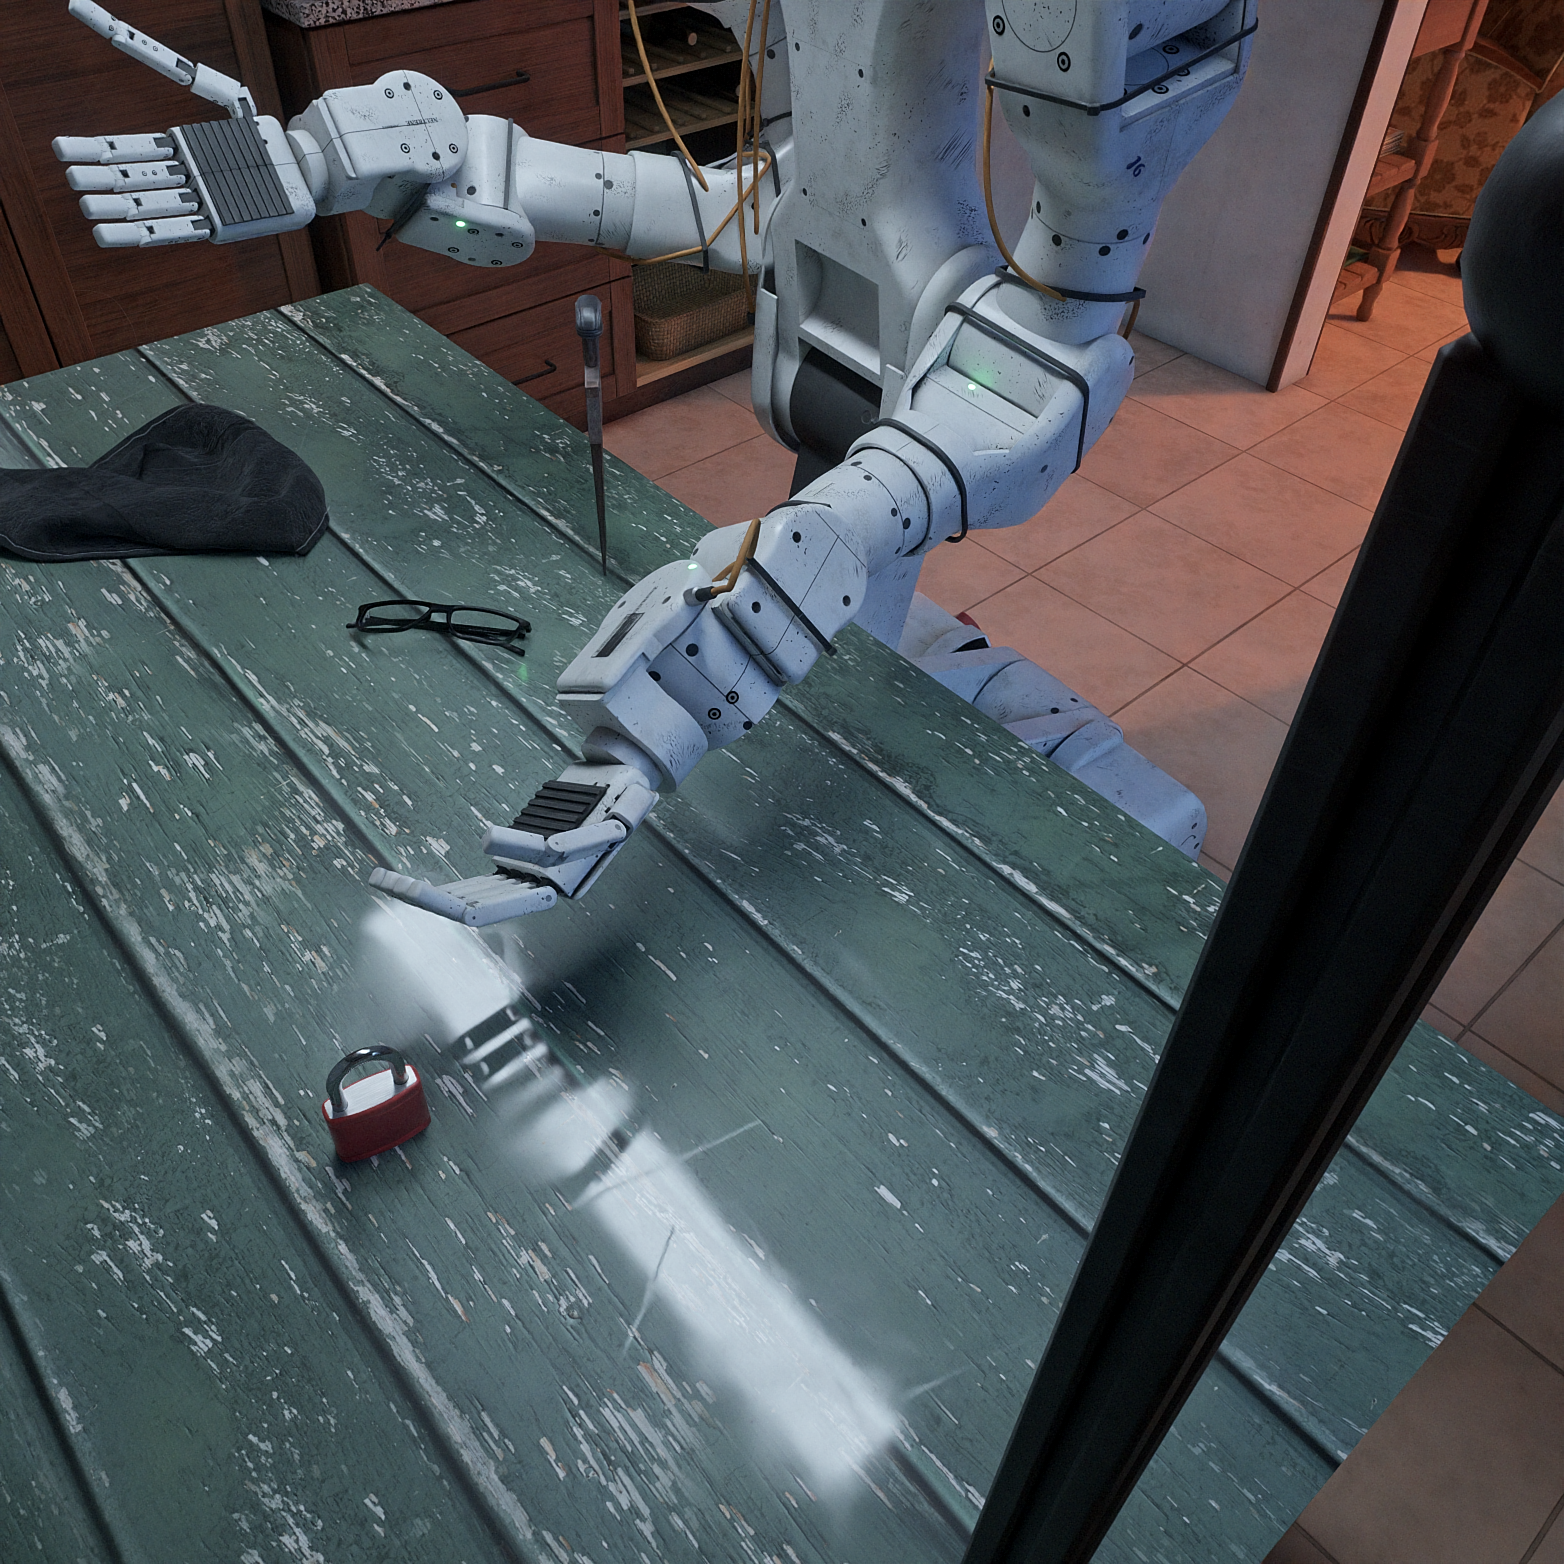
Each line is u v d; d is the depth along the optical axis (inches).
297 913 33.96
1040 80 31.48
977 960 33.45
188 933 33.40
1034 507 38.54
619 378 108.06
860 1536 23.92
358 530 46.43
